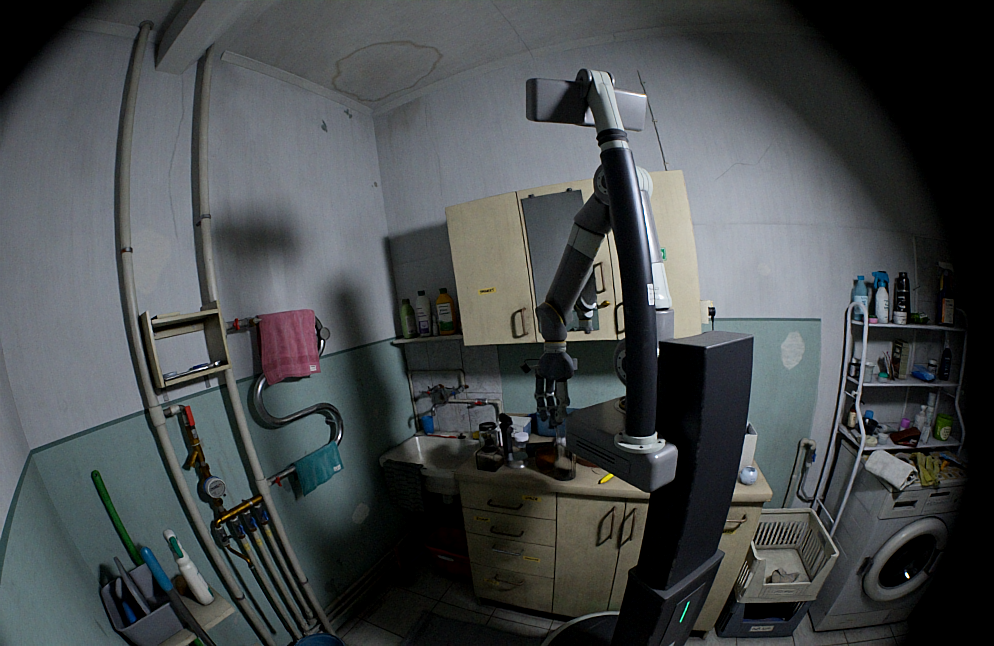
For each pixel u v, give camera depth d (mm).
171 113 758
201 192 880
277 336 1199
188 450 971
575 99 415
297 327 1266
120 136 633
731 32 680
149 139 724
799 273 954
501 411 1827
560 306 831
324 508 1494
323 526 1481
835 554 698
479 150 1491
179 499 924
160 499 865
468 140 1497
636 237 434
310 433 1447
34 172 432
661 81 970
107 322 730
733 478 551
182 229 911
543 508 1229
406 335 1859
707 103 912
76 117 480
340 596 1498
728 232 1079
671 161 1100
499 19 925
